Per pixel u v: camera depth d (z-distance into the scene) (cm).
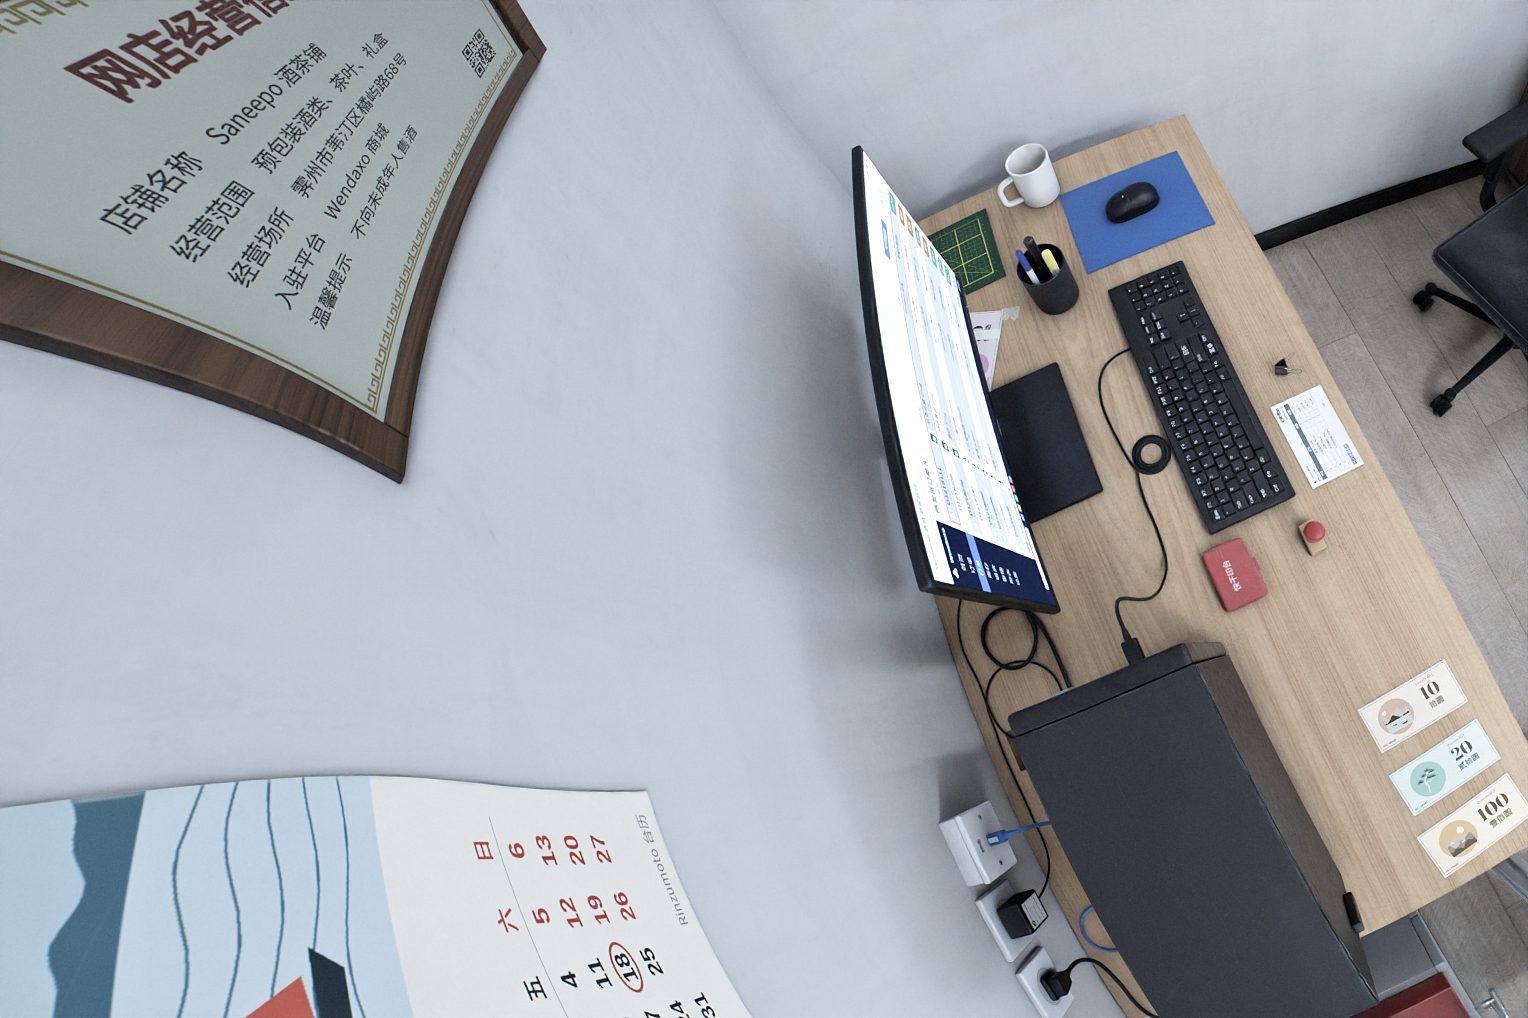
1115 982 61.9
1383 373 179.7
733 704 34.5
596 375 30.0
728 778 29.6
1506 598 157.4
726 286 54.1
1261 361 96.9
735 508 45.6
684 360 43.5
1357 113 156.0
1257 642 81.5
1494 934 123.2
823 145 89.2
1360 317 186.2
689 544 37.1
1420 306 185.1
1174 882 40.5
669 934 14.1
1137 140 113.4
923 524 45.7
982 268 101.3
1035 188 101.5
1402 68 146.9
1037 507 85.7
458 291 12.8
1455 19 137.4
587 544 24.7
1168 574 84.4
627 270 36.1
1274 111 142.4
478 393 15.1
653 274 40.4
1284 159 160.4
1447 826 72.7
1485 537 163.2
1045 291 91.7
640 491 32.7
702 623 35.1
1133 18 102.4
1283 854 41.8
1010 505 71.3
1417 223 200.4
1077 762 43.7
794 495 57.0
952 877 50.0
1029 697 76.8
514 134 17.8
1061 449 89.0
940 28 84.2
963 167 112.6
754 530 47.4
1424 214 202.0
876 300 52.5
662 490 35.7
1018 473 87.4
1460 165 200.0
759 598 44.2
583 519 25.0
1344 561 86.1
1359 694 79.4
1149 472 89.3
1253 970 37.8
